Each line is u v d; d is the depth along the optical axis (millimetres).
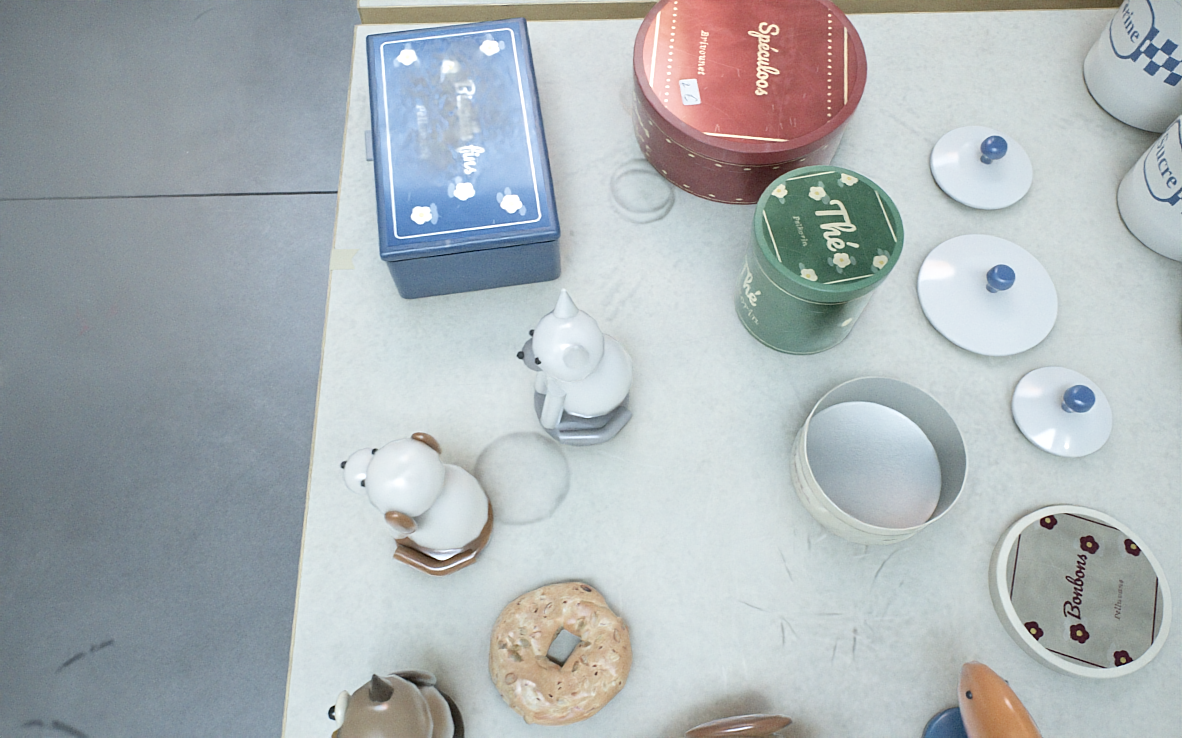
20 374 1496
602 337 576
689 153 707
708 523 642
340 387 687
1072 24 830
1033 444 665
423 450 538
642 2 846
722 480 655
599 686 569
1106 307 711
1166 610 601
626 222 746
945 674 600
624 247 736
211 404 1473
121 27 1804
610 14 858
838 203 618
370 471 533
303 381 1488
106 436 1451
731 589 623
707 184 731
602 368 597
